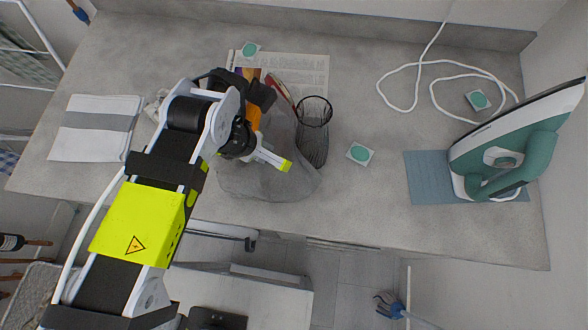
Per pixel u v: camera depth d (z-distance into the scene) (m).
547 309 0.562
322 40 0.770
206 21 0.799
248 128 0.436
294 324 0.618
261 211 0.611
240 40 0.774
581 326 0.491
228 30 0.786
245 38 0.776
